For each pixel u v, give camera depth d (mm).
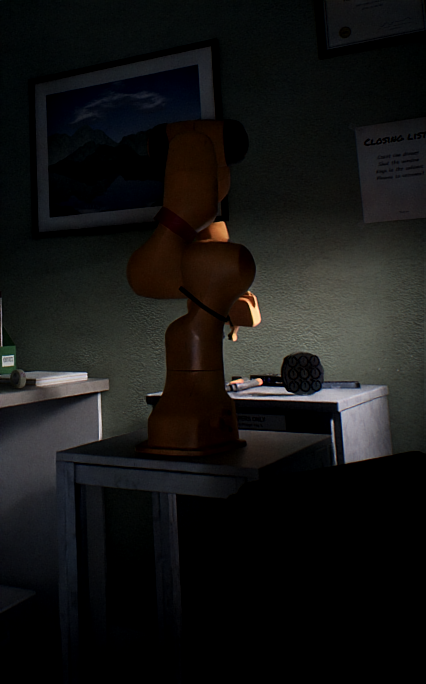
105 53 3004
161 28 2885
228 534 2087
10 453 3022
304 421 2013
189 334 1635
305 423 2011
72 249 2992
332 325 2450
